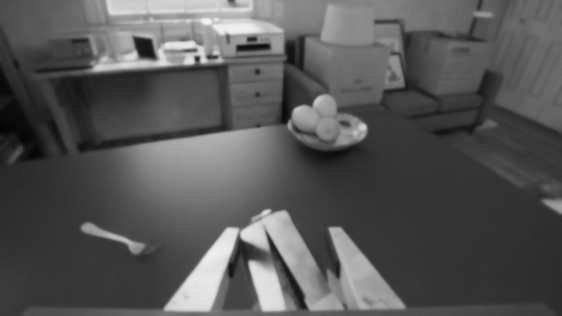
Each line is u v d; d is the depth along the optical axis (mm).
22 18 1887
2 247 495
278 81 2101
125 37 1987
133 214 575
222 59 1909
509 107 3216
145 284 446
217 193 635
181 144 811
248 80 2023
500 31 3170
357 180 686
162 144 809
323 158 764
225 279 118
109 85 2278
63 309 64
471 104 2409
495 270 478
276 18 2436
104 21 2068
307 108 803
